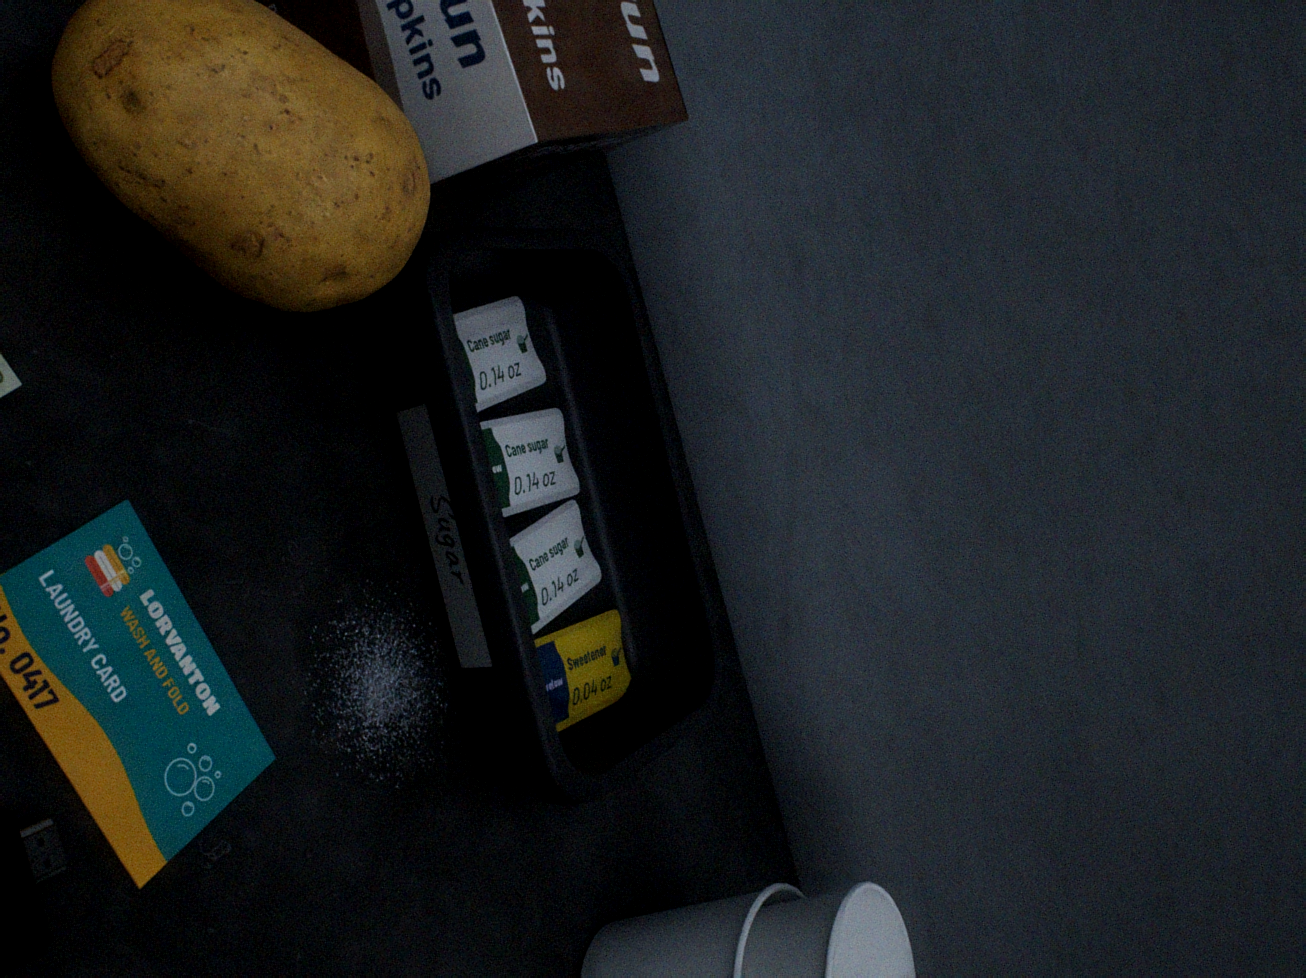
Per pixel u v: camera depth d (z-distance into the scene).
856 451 0.561
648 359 0.500
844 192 0.536
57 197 0.327
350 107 0.326
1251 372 0.478
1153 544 0.510
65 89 0.305
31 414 0.310
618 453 0.507
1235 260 0.472
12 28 0.324
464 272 0.438
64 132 0.332
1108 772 0.541
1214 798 0.522
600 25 0.419
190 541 0.345
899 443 0.550
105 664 0.315
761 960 0.416
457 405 0.393
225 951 0.332
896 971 0.453
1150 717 0.527
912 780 0.586
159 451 0.341
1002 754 0.562
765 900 0.463
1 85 0.319
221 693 0.344
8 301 0.310
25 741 0.295
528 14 0.381
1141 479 0.506
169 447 0.344
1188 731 0.521
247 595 0.358
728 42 0.545
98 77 0.298
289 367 0.387
